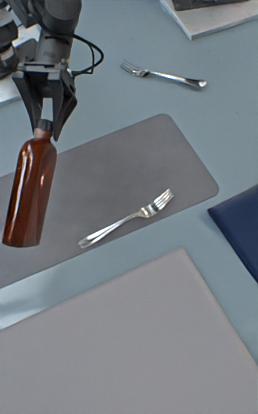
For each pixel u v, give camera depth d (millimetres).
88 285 1087
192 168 1219
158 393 961
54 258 1121
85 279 1094
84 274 1100
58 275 1102
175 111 1311
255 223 1131
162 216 1159
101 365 992
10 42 1304
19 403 963
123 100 1338
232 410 938
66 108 998
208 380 968
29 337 1027
